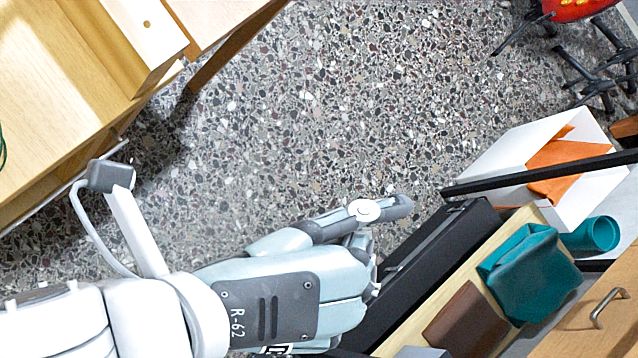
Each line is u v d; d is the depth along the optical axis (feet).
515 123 4.980
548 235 3.815
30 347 0.329
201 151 4.307
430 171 4.750
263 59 4.478
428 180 4.739
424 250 4.234
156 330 0.378
